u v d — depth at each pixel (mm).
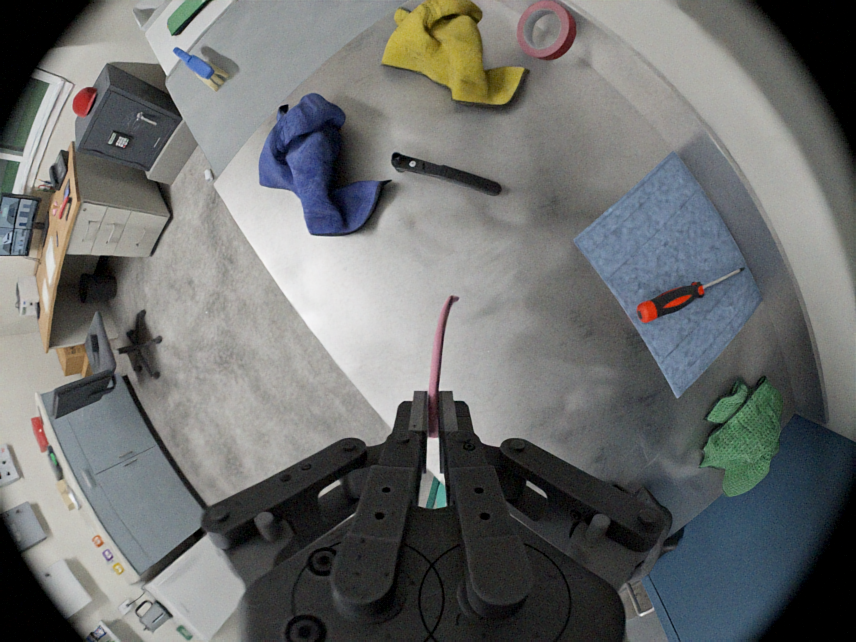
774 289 258
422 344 405
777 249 221
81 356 1589
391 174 389
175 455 1826
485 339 389
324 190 347
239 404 1585
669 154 304
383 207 396
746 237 269
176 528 1432
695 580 259
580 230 350
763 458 255
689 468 344
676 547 344
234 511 61
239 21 460
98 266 1762
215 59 483
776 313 273
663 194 315
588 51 289
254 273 1466
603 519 58
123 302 1790
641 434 358
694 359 329
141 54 867
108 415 1488
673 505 353
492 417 398
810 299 201
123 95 812
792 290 222
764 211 219
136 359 1682
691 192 304
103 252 1222
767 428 249
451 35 275
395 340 412
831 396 195
